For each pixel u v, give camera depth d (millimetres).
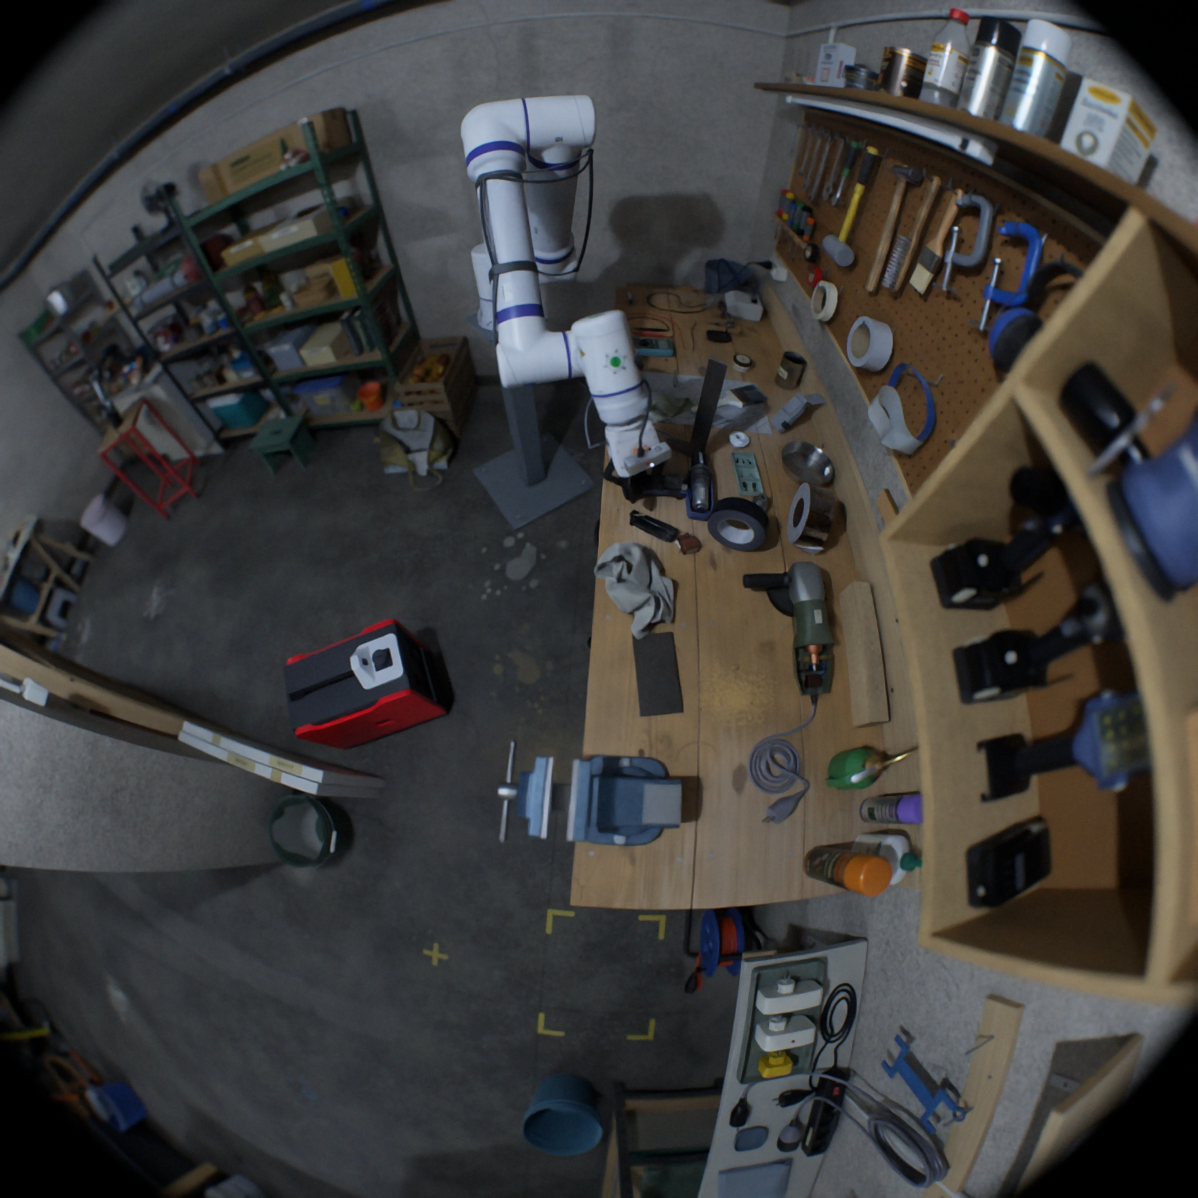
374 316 1685
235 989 934
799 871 605
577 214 1568
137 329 1422
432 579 1918
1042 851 235
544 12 701
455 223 1600
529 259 691
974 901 258
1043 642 302
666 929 1223
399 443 2269
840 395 983
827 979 540
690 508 969
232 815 1012
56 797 394
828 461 999
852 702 743
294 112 916
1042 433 225
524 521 2038
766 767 691
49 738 415
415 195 1444
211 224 1300
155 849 658
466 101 1051
